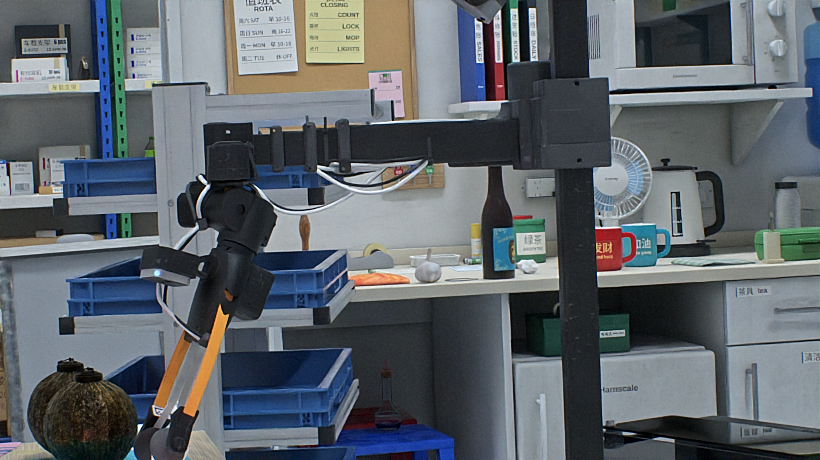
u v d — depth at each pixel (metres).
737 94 4.548
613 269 4.211
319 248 4.741
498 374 4.160
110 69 7.454
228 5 4.660
